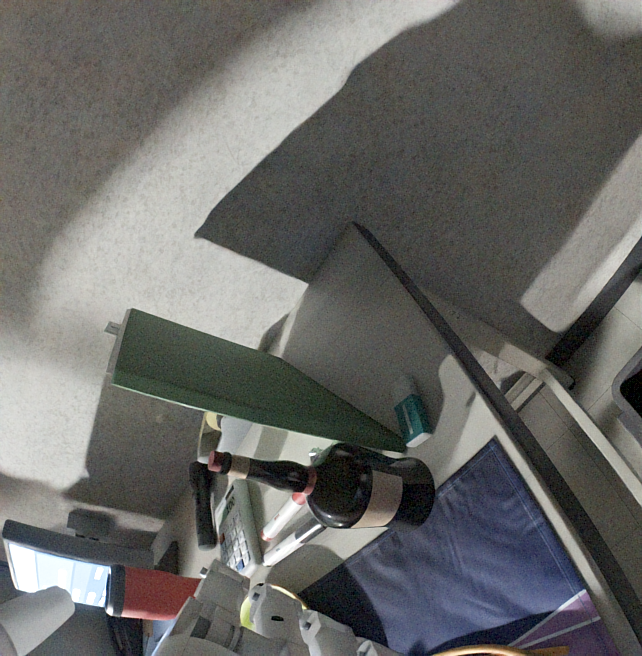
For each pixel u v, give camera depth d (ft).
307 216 1.746
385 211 1.818
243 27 1.203
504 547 0.678
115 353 0.776
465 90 1.526
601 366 2.668
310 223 1.770
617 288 2.586
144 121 1.325
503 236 2.061
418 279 2.103
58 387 1.952
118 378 0.671
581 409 2.193
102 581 2.041
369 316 1.397
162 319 1.592
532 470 0.701
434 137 1.640
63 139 1.263
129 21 1.073
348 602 0.975
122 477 2.538
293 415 0.858
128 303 1.776
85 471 2.421
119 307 1.775
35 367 1.836
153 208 1.546
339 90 1.435
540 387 3.076
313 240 1.825
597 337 2.770
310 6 1.203
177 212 1.586
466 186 1.826
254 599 0.365
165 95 1.288
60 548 1.763
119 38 1.102
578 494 2.476
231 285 1.863
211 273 1.799
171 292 1.803
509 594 0.621
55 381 1.924
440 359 1.035
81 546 1.858
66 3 0.941
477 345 2.193
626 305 2.604
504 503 0.721
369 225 1.844
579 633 0.466
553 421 2.895
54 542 1.766
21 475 2.312
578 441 2.641
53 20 0.964
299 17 1.223
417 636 0.745
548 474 0.696
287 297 1.979
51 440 2.176
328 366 1.526
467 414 0.896
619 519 2.118
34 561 1.764
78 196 1.418
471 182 1.818
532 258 2.209
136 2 1.035
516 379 2.922
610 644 0.406
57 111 1.189
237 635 0.221
